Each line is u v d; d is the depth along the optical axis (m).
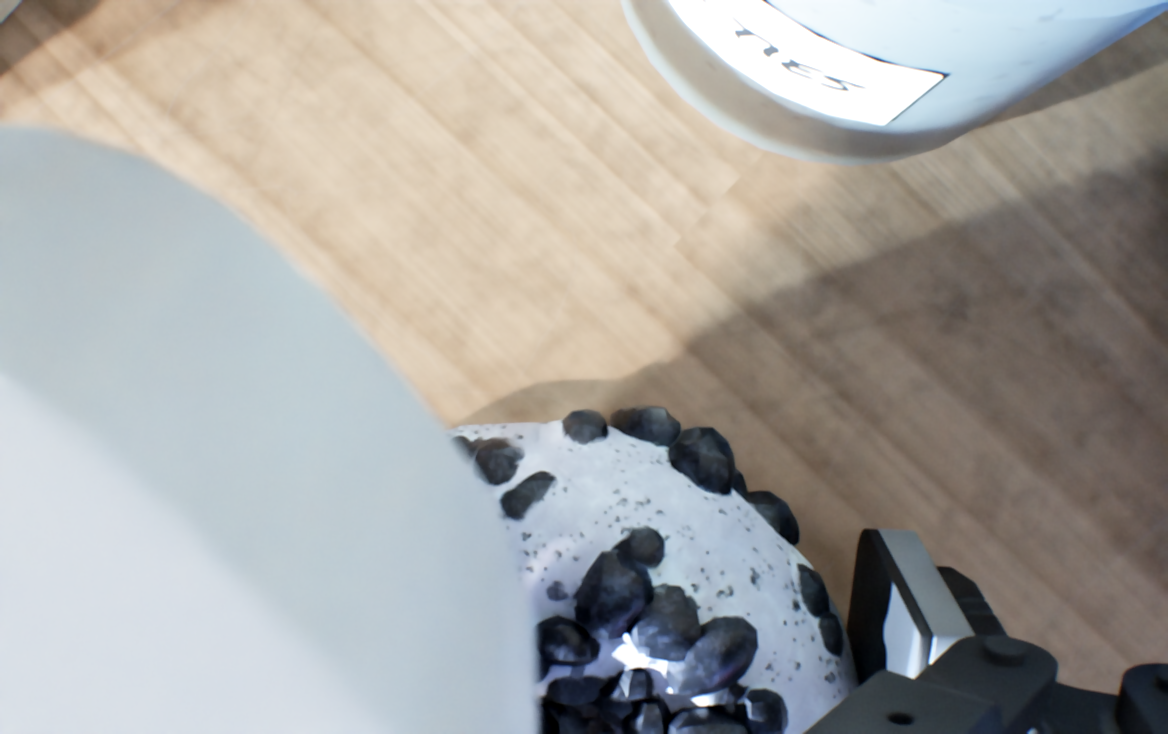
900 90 0.174
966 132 0.218
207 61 0.223
